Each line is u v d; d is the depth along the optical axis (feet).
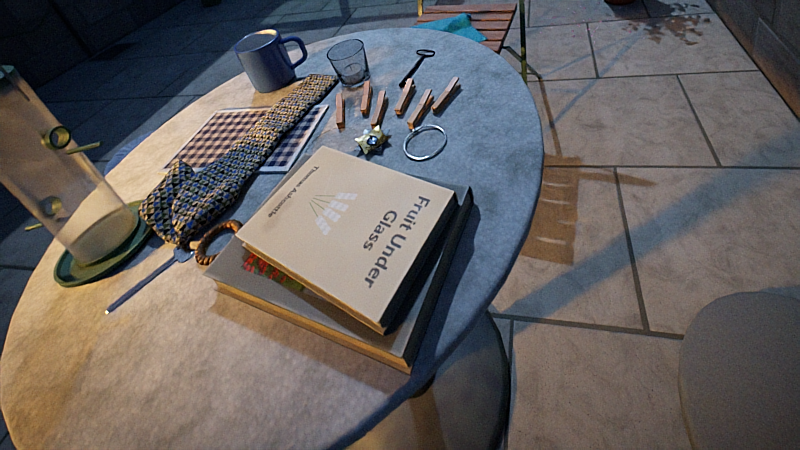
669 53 5.729
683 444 2.472
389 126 2.024
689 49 5.715
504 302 3.346
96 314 1.455
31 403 1.242
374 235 1.322
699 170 4.032
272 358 1.210
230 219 1.704
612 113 4.949
